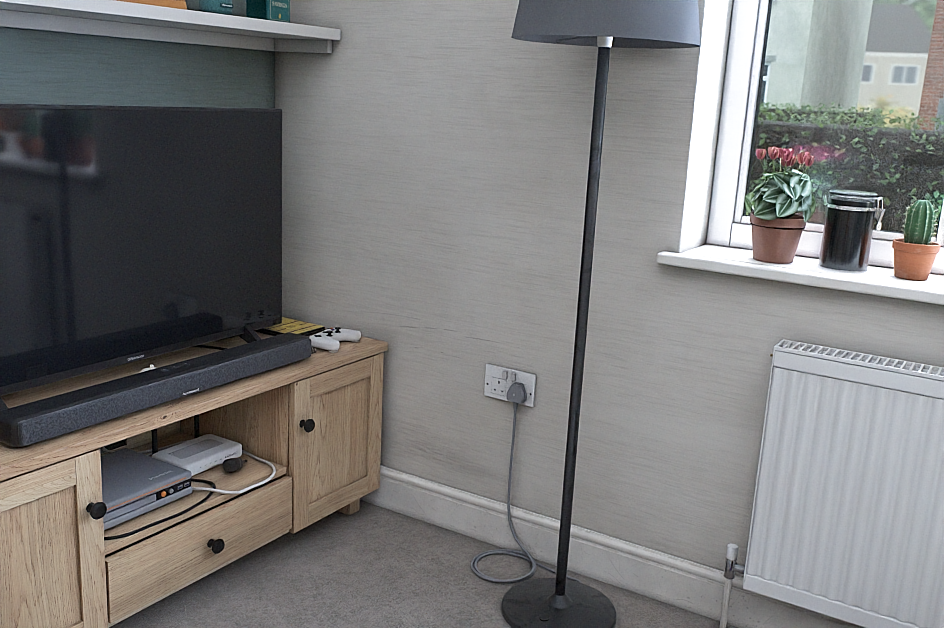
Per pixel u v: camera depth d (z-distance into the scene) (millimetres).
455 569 2370
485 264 2384
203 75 2426
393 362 2599
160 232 2131
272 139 2384
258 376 2205
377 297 2589
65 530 1780
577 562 2379
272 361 2229
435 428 2562
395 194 2494
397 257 2528
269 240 2436
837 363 1876
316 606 2170
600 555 2339
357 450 2543
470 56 2301
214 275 2293
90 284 1997
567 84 2179
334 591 2238
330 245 2645
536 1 1780
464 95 2329
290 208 2700
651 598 2283
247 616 2116
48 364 1943
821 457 1929
